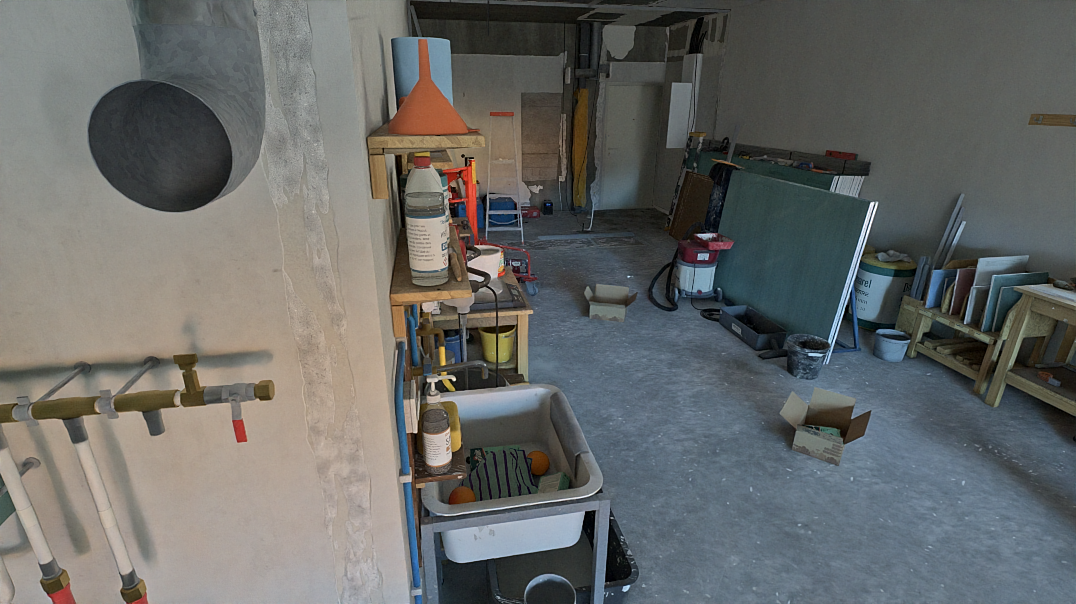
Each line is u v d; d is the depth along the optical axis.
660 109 9.042
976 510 2.568
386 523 1.024
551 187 9.147
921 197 4.409
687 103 7.836
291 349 0.867
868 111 4.877
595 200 9.376
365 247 0.833
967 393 3.594
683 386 3.660
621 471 2.822
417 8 6.962
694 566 2.251
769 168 5.827
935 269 4.224
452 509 1.339
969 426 3.230
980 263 3.550
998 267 3.588
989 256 3.903
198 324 0.824
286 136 0.756
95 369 0.818
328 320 0.864
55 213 0.734
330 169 0.783
